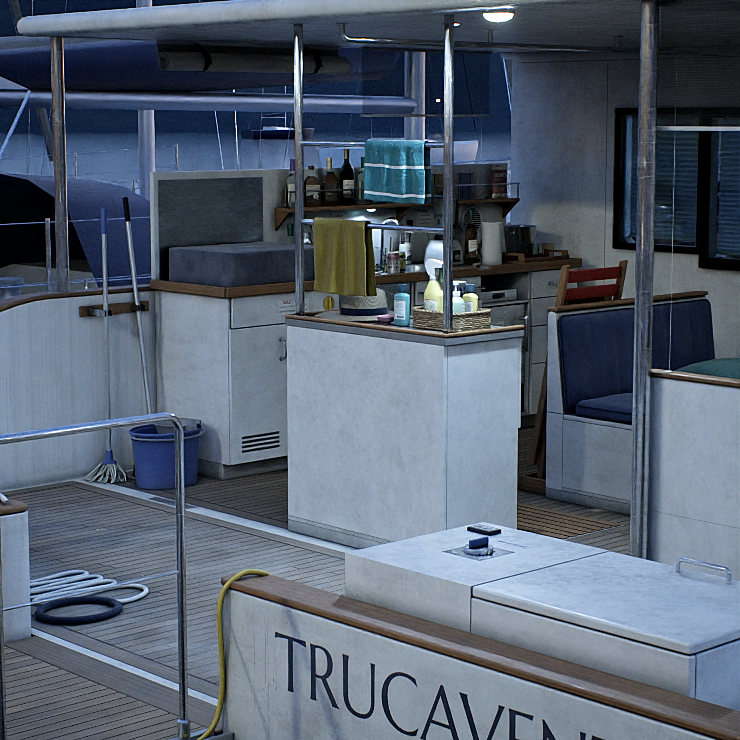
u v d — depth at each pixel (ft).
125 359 28.513
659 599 14.172
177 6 24.255
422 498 22.468
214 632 19.666
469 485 22.497
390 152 22.447
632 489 19.628
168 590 21.415
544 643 14.041
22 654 18.866
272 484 27.596
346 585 15.737
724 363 27.161
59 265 27.660
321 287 23.656
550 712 13.345
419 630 14.582
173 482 27.274
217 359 27.706
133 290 28.432
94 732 16.471
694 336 28.118
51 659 18.691
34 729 16.553
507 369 22.759
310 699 15.431
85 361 27.994
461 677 14.016
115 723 16.715
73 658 18.725
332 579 21.918
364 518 23.319
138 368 28.706
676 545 19.562
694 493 19.311
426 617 15.015
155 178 28.419
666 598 14.201
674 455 19.462
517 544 15.993
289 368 24.150
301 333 23.893
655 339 27.441
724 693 13.333
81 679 18.025
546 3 19.478
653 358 27.398
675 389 19.363
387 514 22.981
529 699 13.493
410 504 22.642
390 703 14.667
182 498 15.967
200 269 27.943
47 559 22.923
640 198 19.148
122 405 28.566
